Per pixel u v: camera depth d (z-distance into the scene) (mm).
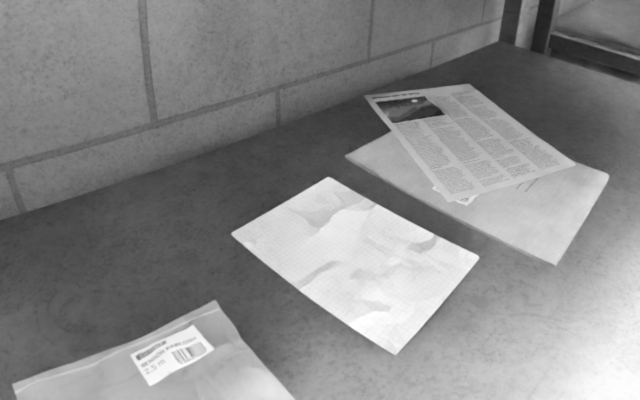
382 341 303
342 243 410
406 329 319
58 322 222
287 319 307
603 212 505
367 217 456
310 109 725
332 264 380
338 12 729
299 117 707
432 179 536
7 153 332
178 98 519
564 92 859
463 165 575
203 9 527
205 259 348
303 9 667
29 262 262
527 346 312
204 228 387
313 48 701
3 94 327
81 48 401
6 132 331
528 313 349
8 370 157
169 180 442
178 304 290
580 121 744
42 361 182
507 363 294
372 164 550
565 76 943
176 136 524
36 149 363
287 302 325
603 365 291
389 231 439
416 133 641
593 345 312
